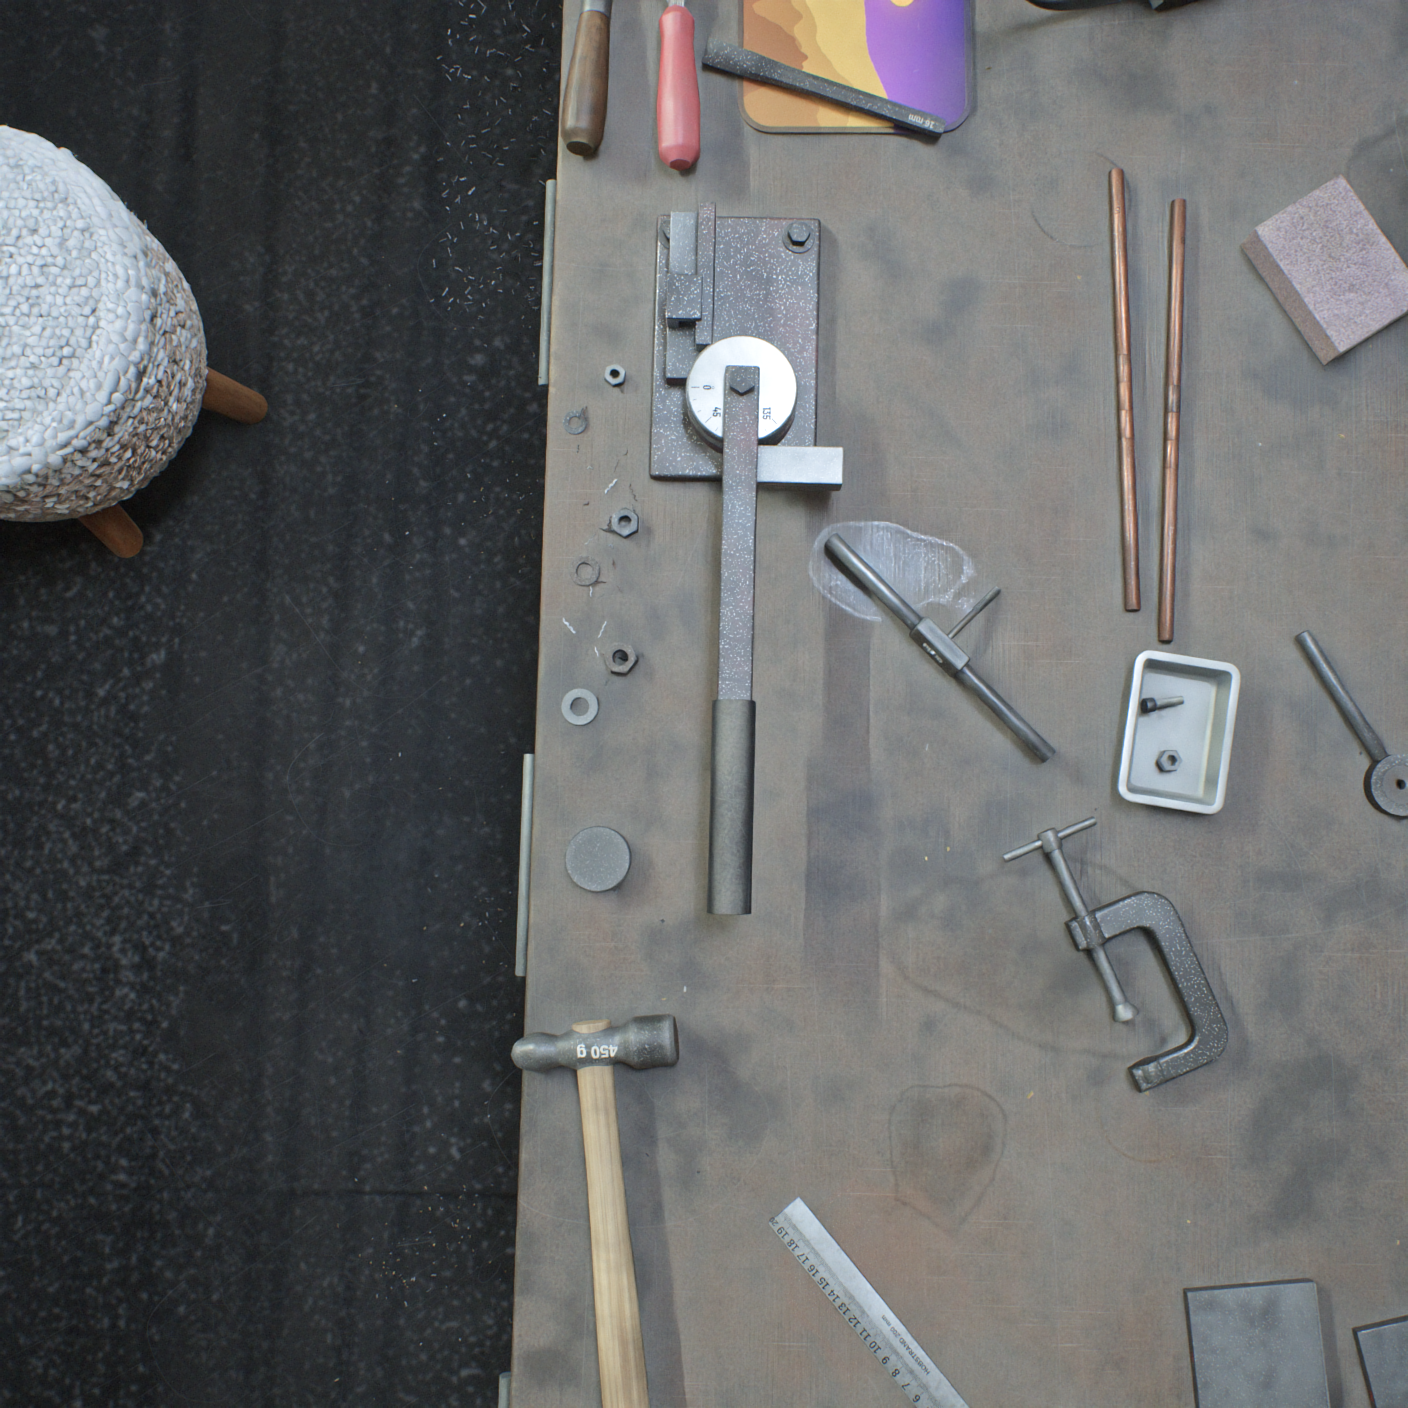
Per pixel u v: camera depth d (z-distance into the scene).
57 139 1.786
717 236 0.872
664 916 0.841
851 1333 0.818
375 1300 1.649
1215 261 0.881
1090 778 0.849
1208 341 0.876
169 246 1.772
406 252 1.772
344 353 1.759
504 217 1.776
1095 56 0.894
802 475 0.822
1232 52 0.894
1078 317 0.877
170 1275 1.652
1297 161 0.887
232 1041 1.678
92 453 1.401
